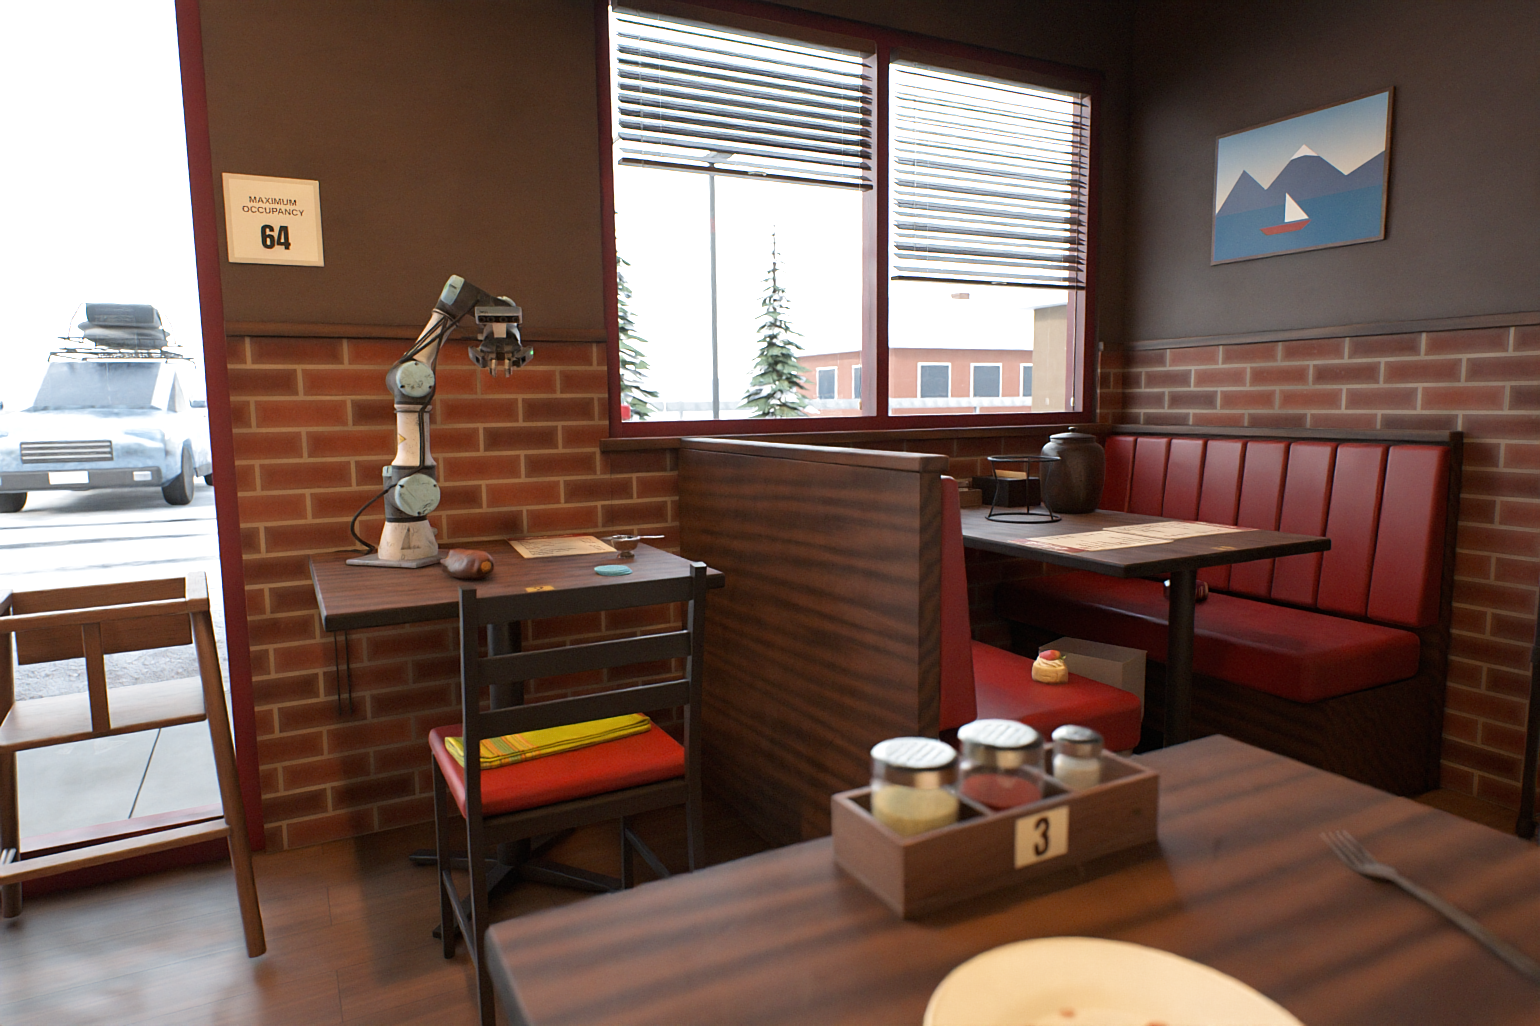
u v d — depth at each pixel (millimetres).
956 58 3054
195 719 1852
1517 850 728
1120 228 3468
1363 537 2655
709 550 2557
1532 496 2400
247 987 1796
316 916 2043
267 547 2260
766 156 2797
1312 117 2835
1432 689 2592
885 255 3029
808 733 2132
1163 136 3317
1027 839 688
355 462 2331
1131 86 3423
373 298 2326
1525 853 723
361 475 2340
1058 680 2113
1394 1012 540
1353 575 2674
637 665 2735
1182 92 3238
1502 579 2471
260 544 2252
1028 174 3280
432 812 2504
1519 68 2376
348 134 2265
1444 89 2528
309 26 2205
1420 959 590
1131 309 3488
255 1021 1696
